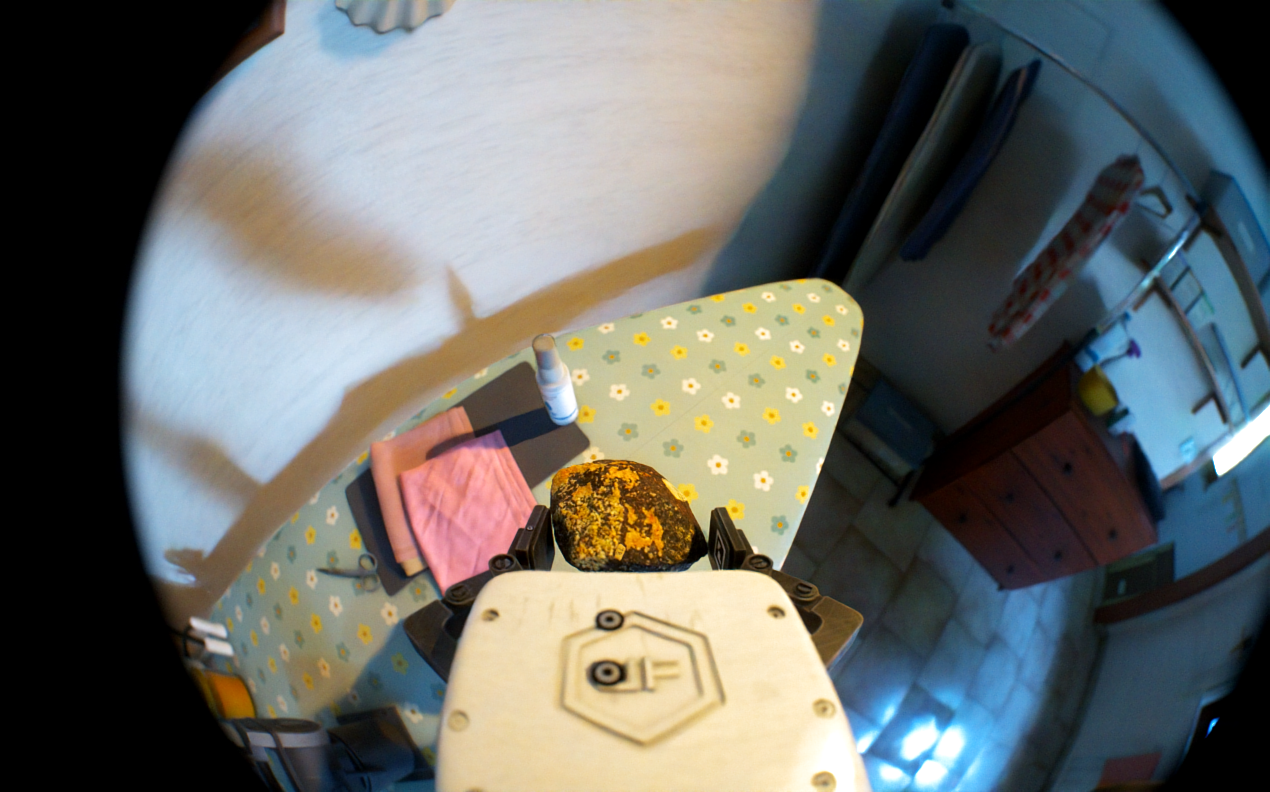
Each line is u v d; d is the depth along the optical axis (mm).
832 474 1380
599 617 82
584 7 195
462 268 338
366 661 159
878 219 764
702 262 737
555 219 396
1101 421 685
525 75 224
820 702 62
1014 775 605
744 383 417
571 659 66
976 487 1061
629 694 60
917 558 1240
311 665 121
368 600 194
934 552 1266
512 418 330
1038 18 320
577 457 328
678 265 681
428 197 246
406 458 266
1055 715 784
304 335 202
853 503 1327
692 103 395
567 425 341
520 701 51
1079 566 792
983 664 993
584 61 252
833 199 984
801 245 1073
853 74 546
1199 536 624
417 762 118
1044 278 664
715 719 55
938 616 1109
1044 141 611
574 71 255
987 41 357
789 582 131
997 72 452
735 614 90
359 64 93
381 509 227
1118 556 637
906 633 1060
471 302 381
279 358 182
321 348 229
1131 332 662
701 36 305
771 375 432
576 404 342
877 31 456
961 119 532
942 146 598
